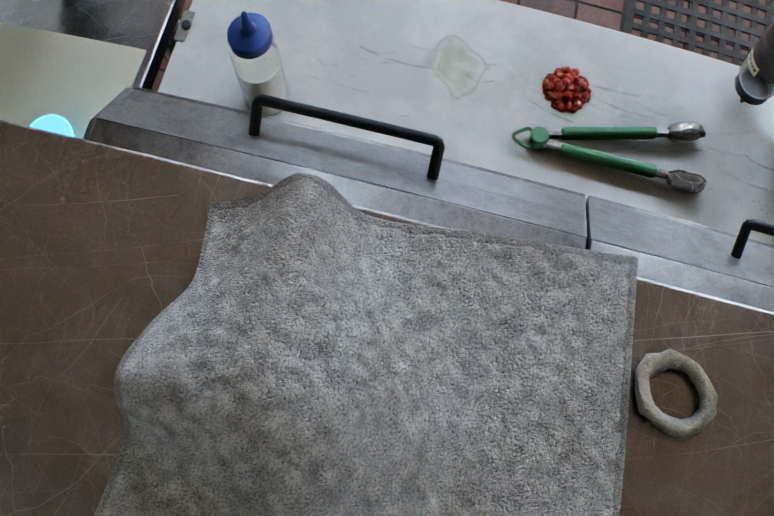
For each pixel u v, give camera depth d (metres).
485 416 0.432
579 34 1.220
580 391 0.436
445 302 0.447
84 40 1.221
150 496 0.417
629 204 1.148
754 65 1.077
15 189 0.467
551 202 1.010
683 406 0.438
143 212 0.464
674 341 0.448
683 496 0.425
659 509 0.423
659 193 1.153
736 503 0.424
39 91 1.197
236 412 0.383
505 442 0.428
